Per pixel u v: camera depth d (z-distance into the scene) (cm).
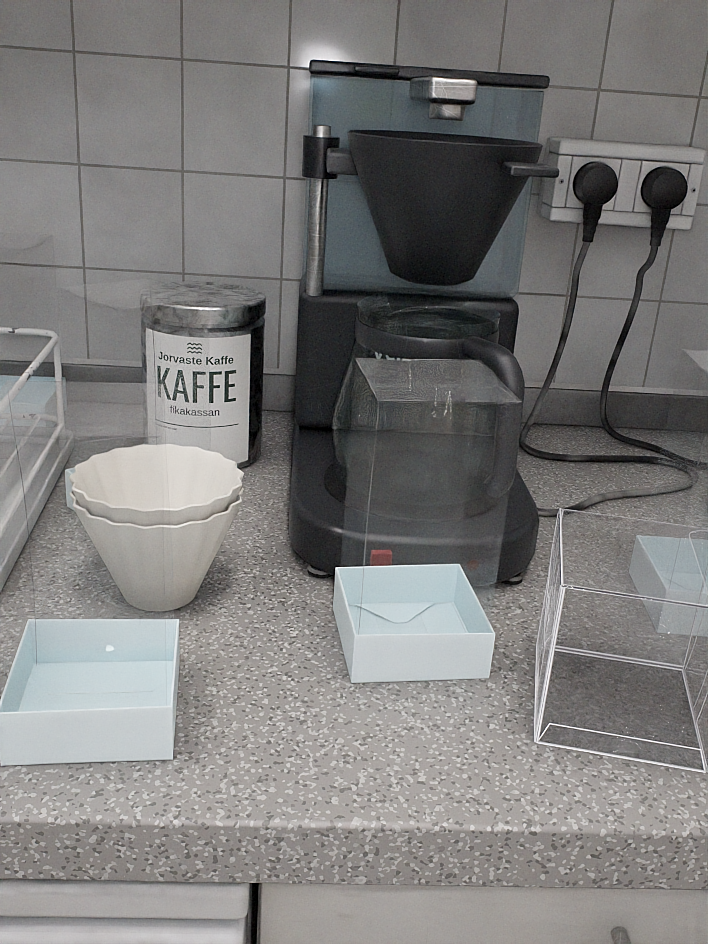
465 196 58.7
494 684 56.0
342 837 44.8
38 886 47.4
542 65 88.1
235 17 85.4
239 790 46.2
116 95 87.6
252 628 60.0
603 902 52.7
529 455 92.7
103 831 44.0
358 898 51.8
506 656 58.9
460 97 59.6
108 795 45.3
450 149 56.5
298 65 87.2
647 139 91.2
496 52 87.5
